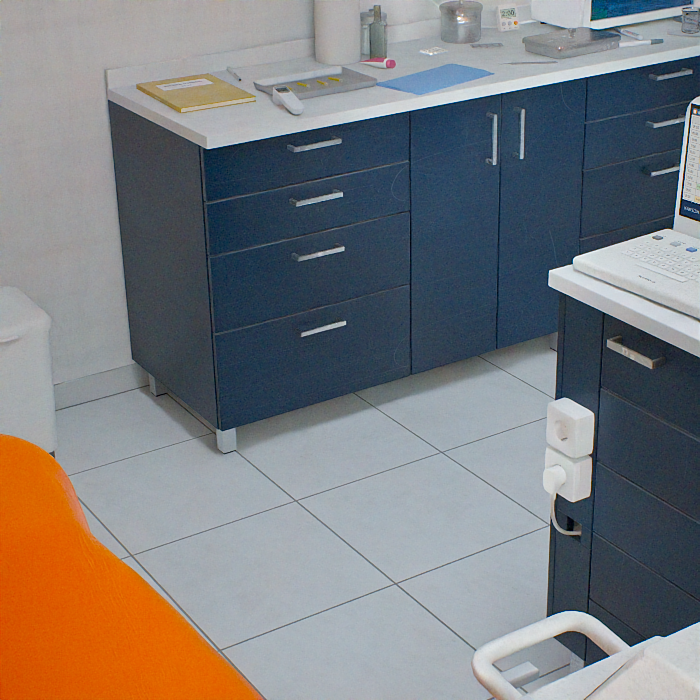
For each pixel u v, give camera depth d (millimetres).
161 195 3722
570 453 2603
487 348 4169
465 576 3301
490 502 3601
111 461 3839
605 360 2522
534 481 3692
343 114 3595
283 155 3572
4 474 1786
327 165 3653
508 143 3951
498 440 3899
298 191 3632
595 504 2647
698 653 994
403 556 3384
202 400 3815
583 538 2704
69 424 4042
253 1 4027
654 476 2484
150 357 4063
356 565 3353
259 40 4078
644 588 2582
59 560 1723
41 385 3702
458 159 3876
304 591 3260
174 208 3670
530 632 1221
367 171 3726
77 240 3984
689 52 4164
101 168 3949
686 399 2367
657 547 2523
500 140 3937
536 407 4075
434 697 2905
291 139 3569
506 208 4027
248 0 4017
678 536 2467
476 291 4071
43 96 3790
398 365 4007
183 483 3722
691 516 2434
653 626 2586
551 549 2802
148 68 3894
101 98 3880
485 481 3699
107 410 4117
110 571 1750
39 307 3693
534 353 4408
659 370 2407
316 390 3881
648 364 2381
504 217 4034
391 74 3934
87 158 3917
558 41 4084
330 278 3779
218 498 3649
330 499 3632
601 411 2566
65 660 1678
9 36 3687
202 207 3524
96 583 1733
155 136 3664
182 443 3923
